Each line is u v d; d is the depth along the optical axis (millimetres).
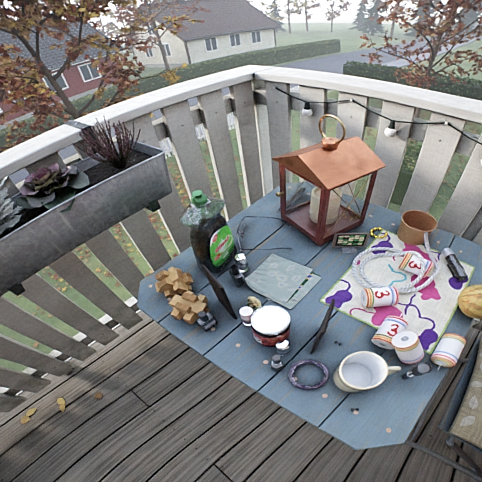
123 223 984
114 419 1032
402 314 604
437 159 778
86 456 921
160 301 701
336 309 639
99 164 743
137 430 995
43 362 1024
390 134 789
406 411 445
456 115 629
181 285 670
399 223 821
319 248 782
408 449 852
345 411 464
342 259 746
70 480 870
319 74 878
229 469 865
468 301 540
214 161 1130
